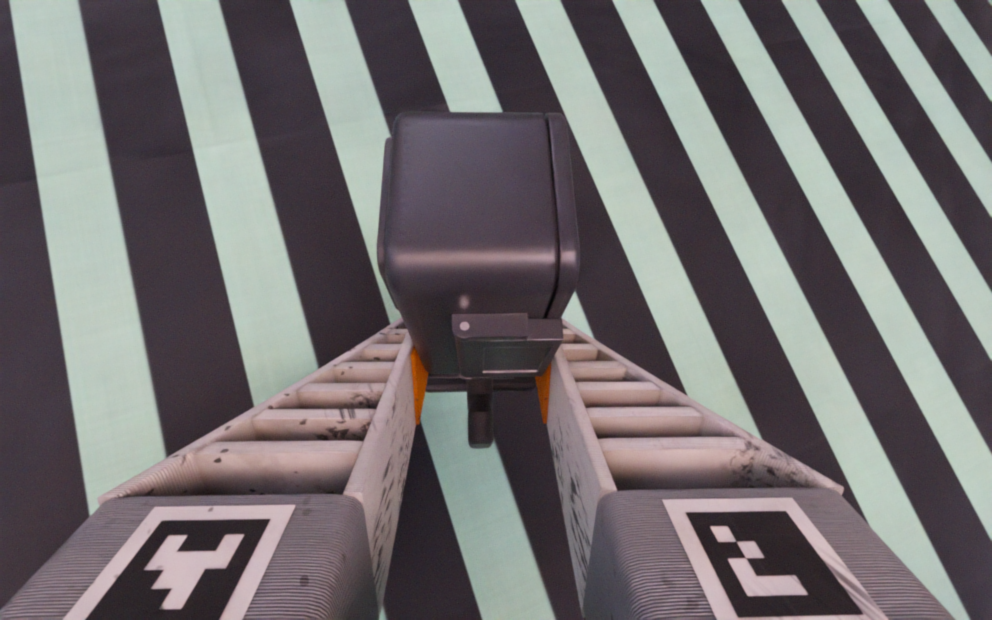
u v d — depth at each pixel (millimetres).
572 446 82
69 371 191
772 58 310
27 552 172
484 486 206
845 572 52
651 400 91
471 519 201
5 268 197
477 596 194
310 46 252
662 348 239
